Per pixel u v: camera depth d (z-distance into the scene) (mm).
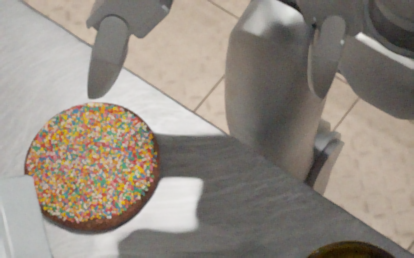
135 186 606
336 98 1650
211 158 624
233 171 619
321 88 512
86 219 599
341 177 1586
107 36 474
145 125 625
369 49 812
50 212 604
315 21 488
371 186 1576
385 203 1561
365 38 811
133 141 619
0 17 682
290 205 606
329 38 489
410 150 1599
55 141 623
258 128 983
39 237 454
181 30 1729
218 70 1689
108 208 600
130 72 656
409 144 1604
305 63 898
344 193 1573
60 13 1762
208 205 610
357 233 595
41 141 624
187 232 603
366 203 1563
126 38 474
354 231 596
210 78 1683
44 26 676
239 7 1743
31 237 452
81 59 662
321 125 1189
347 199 1569
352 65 837
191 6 1750
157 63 1703
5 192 459
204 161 623
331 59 498
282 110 943
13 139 639
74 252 602
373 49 810
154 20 468
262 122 971
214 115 1651
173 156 626
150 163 613
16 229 451
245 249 595
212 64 1695
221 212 607
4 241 451
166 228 605
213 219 605
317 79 508
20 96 653
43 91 653
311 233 597
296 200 607
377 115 1631
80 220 599
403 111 846
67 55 664
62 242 605
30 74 660
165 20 1741
